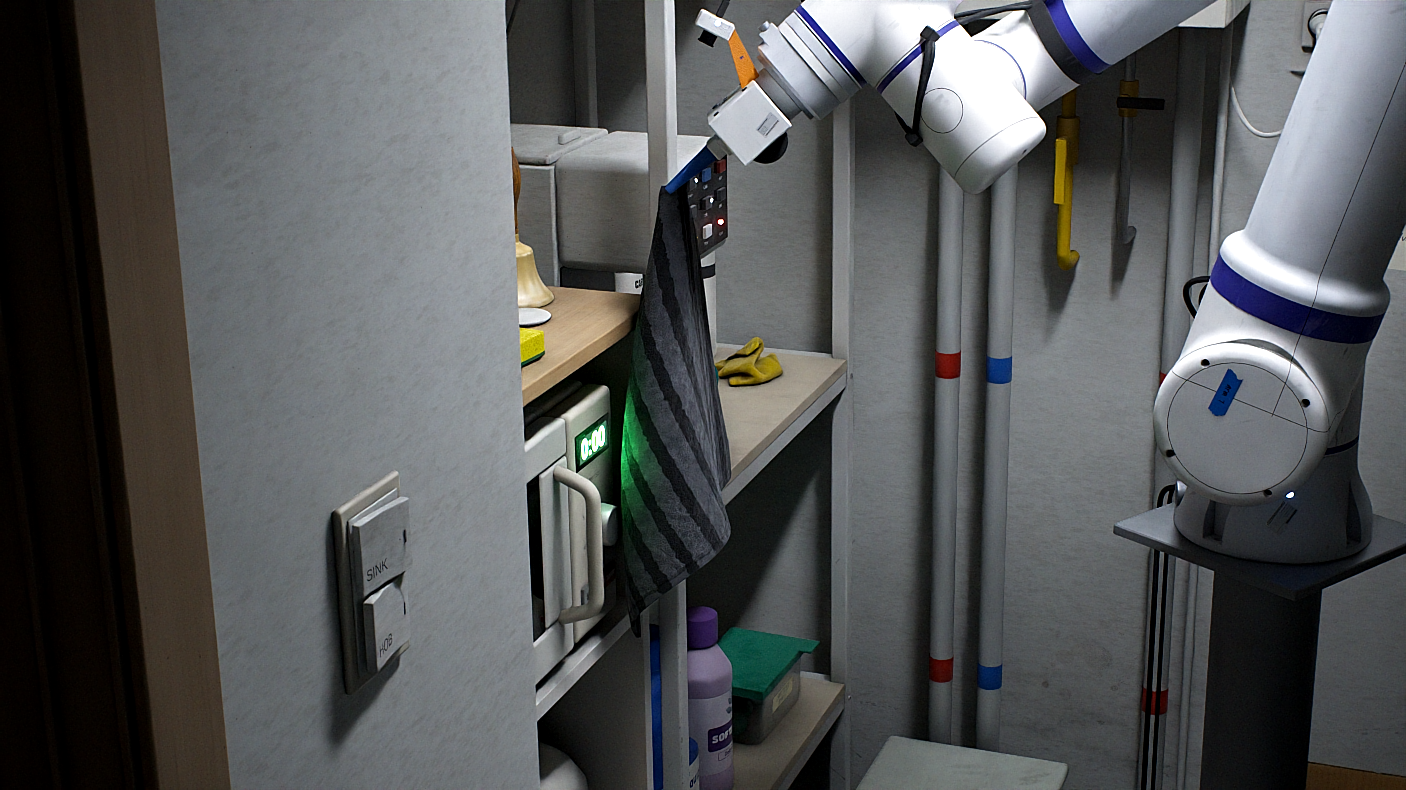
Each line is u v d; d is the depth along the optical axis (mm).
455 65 1307
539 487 1982
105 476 1016
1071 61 2047
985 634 2892
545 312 2076
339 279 1201
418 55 1262
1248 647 2172
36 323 1006
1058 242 2697
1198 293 2729
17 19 957
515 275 1418
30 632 1067
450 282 1330
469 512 1388
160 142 1011
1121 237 2674
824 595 3063
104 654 1054
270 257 1131
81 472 1024
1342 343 1865
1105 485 2855
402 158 1256
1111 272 2763
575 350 1973
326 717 1237
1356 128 1796
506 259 1403
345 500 1233
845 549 2943
